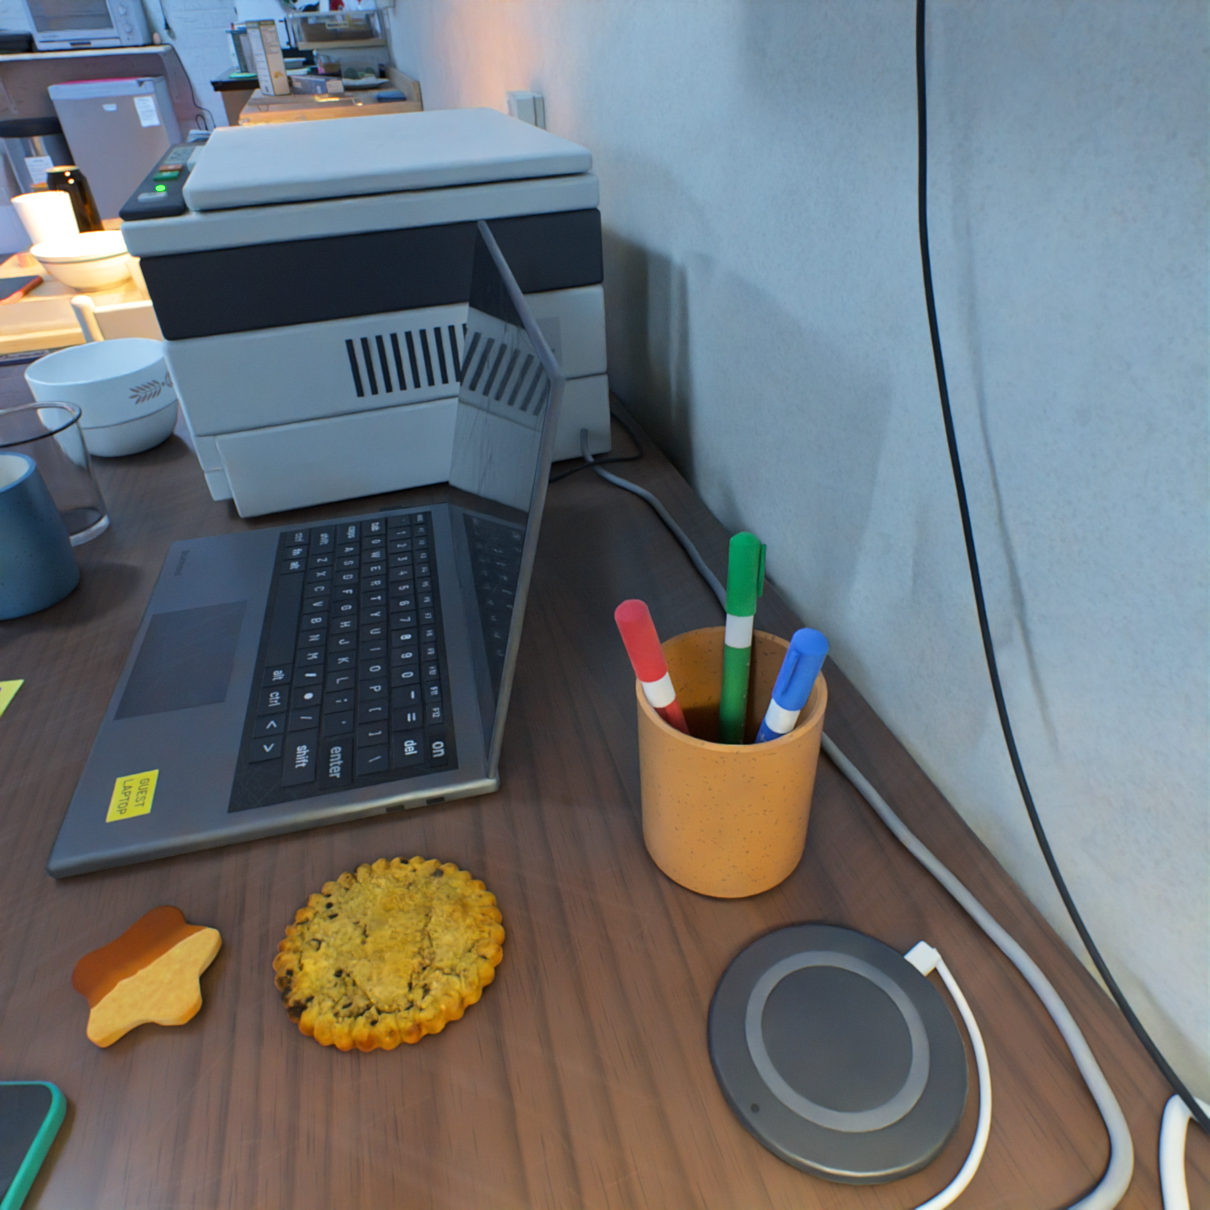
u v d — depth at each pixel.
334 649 0.523
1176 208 0.270
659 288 0.747
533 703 0.495
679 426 0.768
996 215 0.344
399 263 0.617
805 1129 0.297
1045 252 0.324
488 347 0.491
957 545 0.411
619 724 0.478
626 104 0.735
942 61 0.357
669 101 0.644
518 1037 0.335
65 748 0.480
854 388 0.473
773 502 0.605
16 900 0.398
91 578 0.627
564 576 0.604
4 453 0.592
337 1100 0.319
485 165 0.603
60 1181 0.300
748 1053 0.319
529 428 0.362
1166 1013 0.341
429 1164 0.300
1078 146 0.300
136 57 4.674
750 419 0.615
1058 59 0.301
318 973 0.349
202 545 0.635
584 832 0.417
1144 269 0.285
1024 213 0.330
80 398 0.741
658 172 0.694
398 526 0.644
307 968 0.351
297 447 0.665
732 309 0.608
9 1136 0.304
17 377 3.194
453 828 0.422
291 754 0.450
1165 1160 0.287
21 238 4.952
